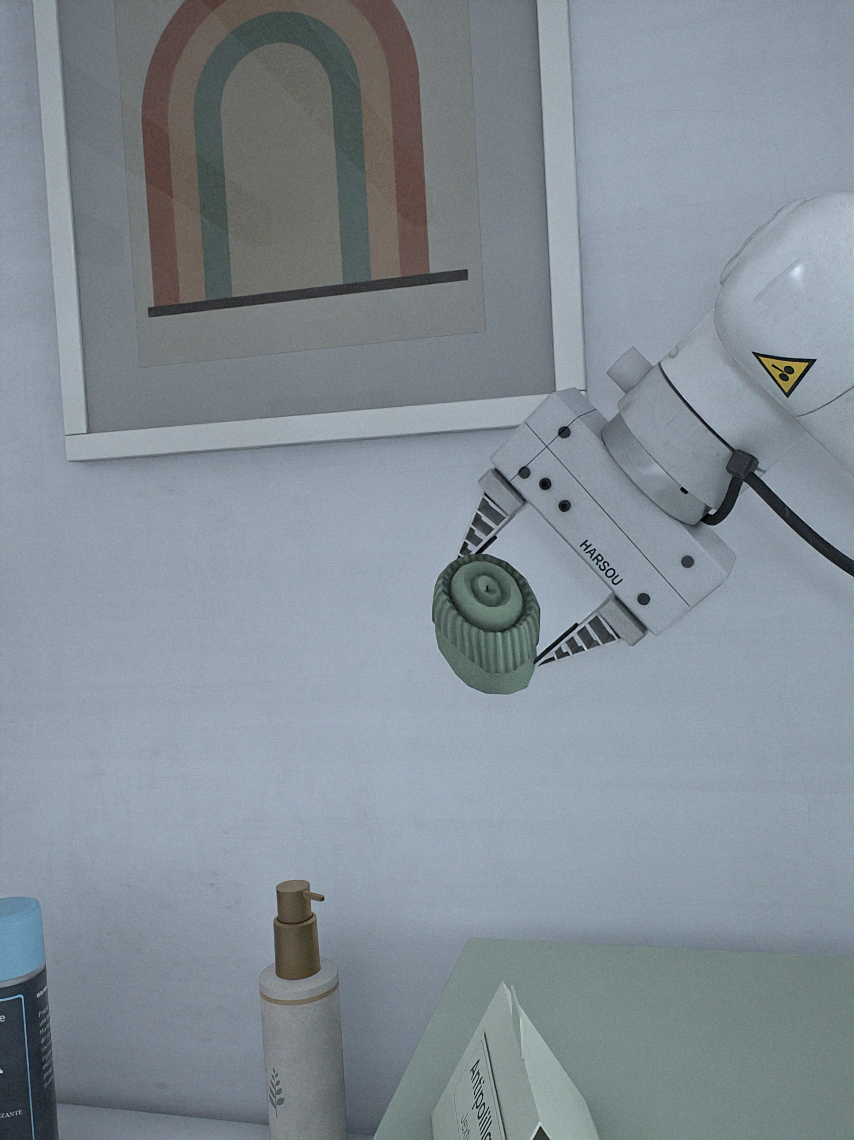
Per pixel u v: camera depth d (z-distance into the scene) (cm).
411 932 73.1
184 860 77.4
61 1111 78.6
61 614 78.8
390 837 73.1
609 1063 50.2
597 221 66.7
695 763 67.3
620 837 68.9
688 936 68.1
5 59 77.0
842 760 65.0
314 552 73.2
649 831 68.4
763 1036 52.0
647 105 65.5
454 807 71.7
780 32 63.2
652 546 48.2
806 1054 50.1
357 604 72.6
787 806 66.0
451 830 71.9
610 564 49.2
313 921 68.0
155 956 78.6
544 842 70.2
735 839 67.0
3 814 81.3
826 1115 45.0
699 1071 49.1
